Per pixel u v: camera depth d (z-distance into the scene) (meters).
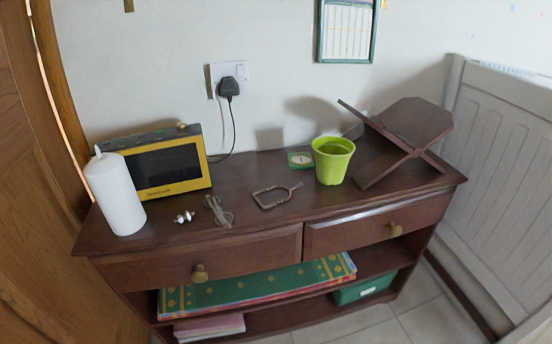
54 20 0.371
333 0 0.523
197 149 0.480
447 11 0.612
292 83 0.628
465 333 0.794
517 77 0.499
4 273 0.262
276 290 0.661
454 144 0.774
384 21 0.592
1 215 0.283
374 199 0.520
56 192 0.469
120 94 0.515
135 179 0.459
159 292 0.631
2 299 0.245
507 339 0.556
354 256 0.832
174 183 0.498
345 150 0.560
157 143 0.442
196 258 0.465
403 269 0.879
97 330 0.492
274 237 0.491
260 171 0.600
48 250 0.398
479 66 0.606
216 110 0.612
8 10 0.272
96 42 0.434
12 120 0.326
